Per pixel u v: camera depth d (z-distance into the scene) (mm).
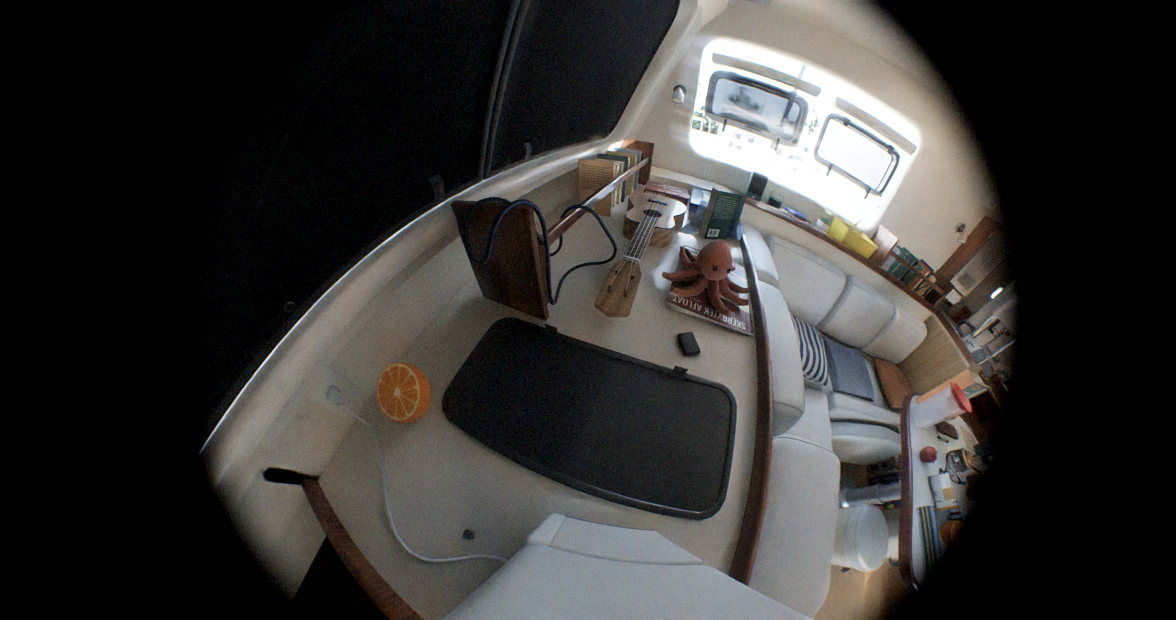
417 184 252
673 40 467
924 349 538
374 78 87
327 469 182
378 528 156
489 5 105
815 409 681
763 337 395
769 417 284
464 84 189
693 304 469
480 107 248
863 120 370
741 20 366
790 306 975
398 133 163
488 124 293
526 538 113
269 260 83
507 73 228
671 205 701
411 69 112
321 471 174
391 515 177
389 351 339
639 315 462
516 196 467
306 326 141
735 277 549
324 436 193
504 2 112
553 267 555
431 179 268
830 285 791
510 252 341
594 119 630
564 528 160
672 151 1037
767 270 663
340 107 79
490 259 374
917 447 253
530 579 56
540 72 280
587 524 198
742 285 529
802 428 637
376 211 207
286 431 126
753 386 355
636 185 958
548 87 334
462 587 135
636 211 641
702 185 973
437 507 207
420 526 180
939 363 412
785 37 335
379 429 263
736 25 394
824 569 116
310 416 171
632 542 146
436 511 202
